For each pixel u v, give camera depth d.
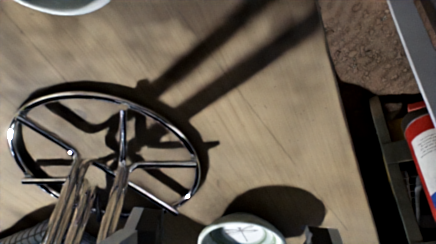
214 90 0.271
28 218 0.420
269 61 0.249
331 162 0.321
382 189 1.761
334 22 1.163
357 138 1.529
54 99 0.278
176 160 0.319
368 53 1.232
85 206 0.330
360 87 1.339
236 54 0.247
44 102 0.281
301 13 0.223
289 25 0.229
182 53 0.249
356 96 1.369
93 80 0.272
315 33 0.232
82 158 0.339
